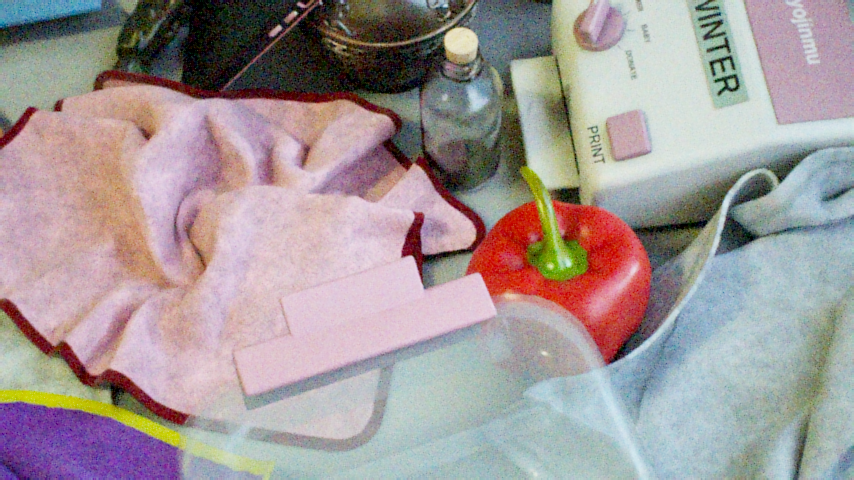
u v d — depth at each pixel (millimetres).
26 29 894
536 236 755
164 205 805
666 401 760
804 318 773
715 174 779
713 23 799
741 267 782
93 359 779
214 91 842
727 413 762
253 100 851
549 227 736
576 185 814
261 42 805
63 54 885
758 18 795
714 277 783
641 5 817
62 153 837
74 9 874
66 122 832
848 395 726
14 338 792
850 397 725
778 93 772
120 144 831
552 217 736
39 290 794
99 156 834
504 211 829
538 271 736
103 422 766
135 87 835
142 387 767
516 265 742
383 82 844
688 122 778
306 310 655
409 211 799
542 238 754
